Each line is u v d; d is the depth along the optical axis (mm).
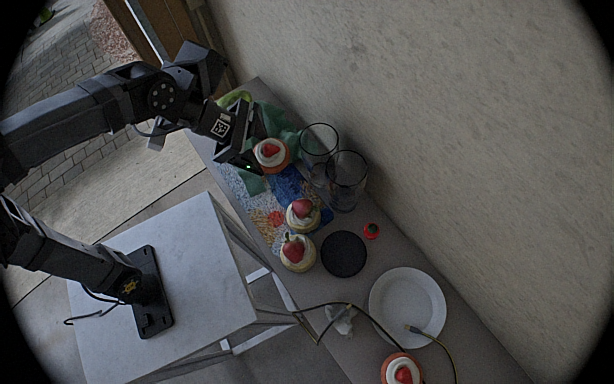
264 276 1429
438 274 584
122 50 2514
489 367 499
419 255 604
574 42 166
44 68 2564
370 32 346
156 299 549
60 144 272
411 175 464
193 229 621
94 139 2047
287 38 550
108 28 2724
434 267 594
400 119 402
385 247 616
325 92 551
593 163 202
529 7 180
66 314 1485
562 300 313
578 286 279
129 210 1759
